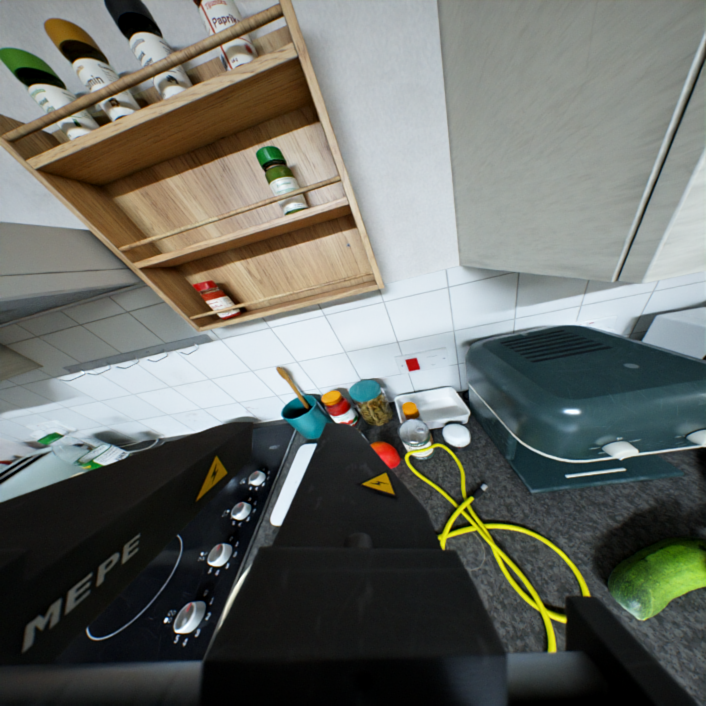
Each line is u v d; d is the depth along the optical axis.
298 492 0.055
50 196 0.359
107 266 0.337
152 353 0.565
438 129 0.311
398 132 0.313
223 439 0.084
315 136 0.312
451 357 0.586
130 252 0.357
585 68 0.138
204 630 0.322
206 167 0.333
